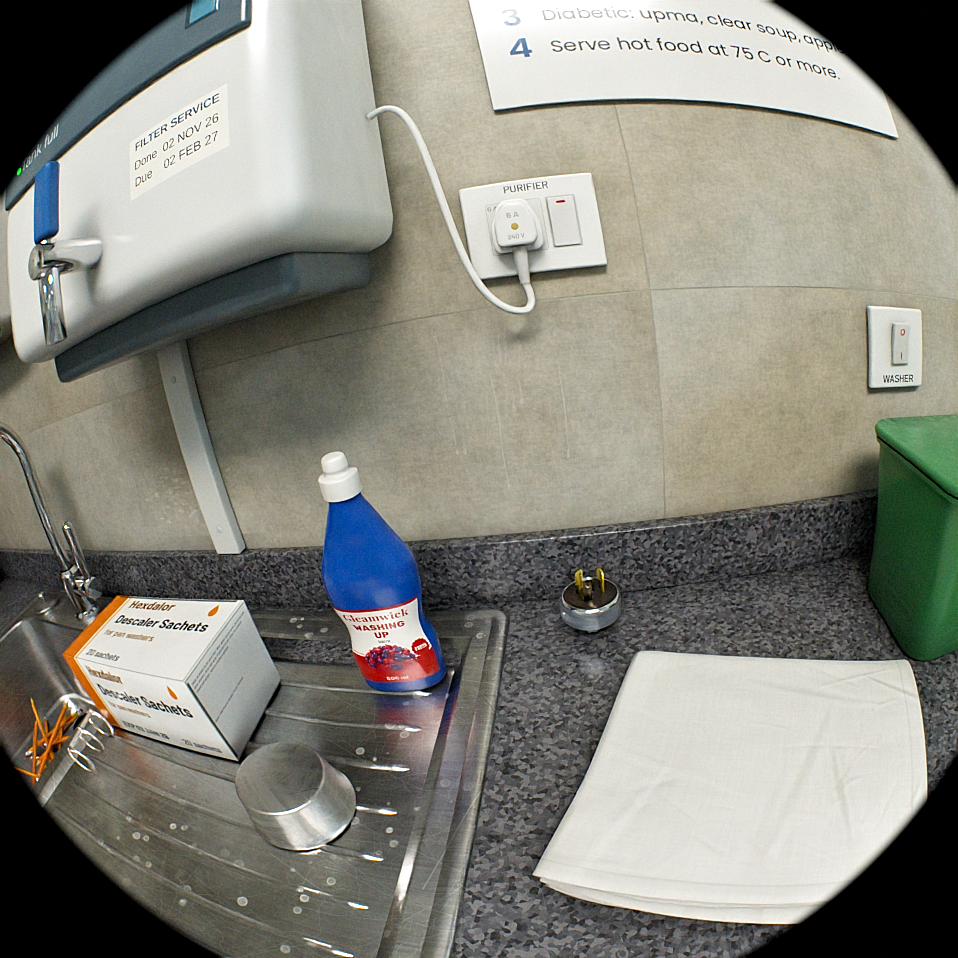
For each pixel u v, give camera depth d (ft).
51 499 2.080
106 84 0.623
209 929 0.587
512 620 1.666
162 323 1.012
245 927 0.623
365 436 1.671
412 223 1.391
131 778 1.019
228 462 1.786
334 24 0.835
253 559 1.861
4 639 1.702
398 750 1.201
